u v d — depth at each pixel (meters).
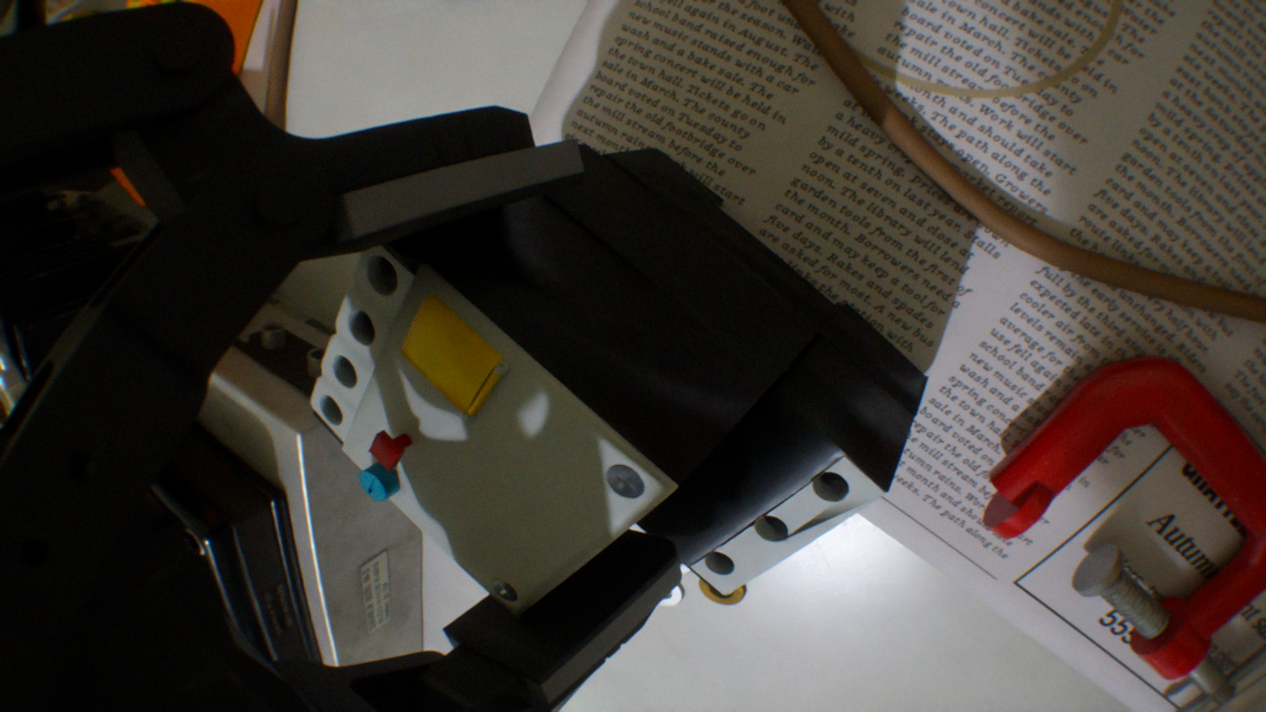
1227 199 0.088
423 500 0.099
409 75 0.172
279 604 0.205
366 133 0.065
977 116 0.111
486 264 0.085
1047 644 0.143
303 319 0.226
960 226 0.122
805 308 0.125
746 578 0.117
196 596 0.052
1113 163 0.100
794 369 0.107
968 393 0.134
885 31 0.113
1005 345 0.126
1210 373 0.102
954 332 0.131
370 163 0.066
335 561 0.207
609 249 0.103
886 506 0.154
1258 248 0.087
